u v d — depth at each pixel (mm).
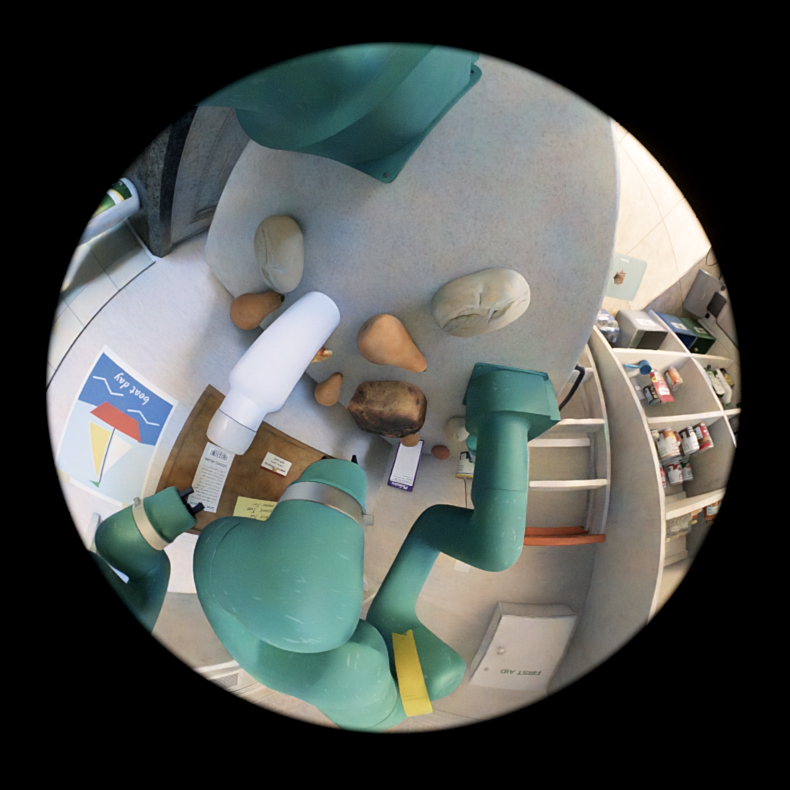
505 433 191
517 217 77
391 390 323
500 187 63
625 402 298
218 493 230
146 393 122
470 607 322
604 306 496
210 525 52
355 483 137
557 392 220
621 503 208
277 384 148
